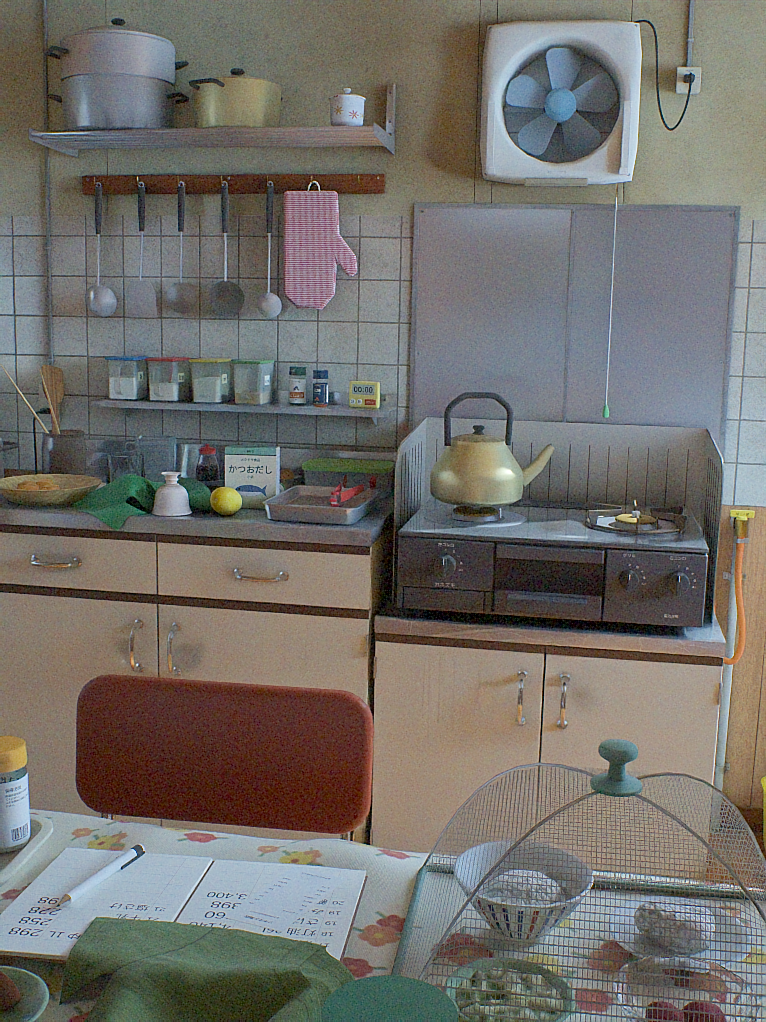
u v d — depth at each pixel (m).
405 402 2.760
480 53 2.592
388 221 2.695
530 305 2.663
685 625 2.167
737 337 2.589
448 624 2.261
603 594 2.201
